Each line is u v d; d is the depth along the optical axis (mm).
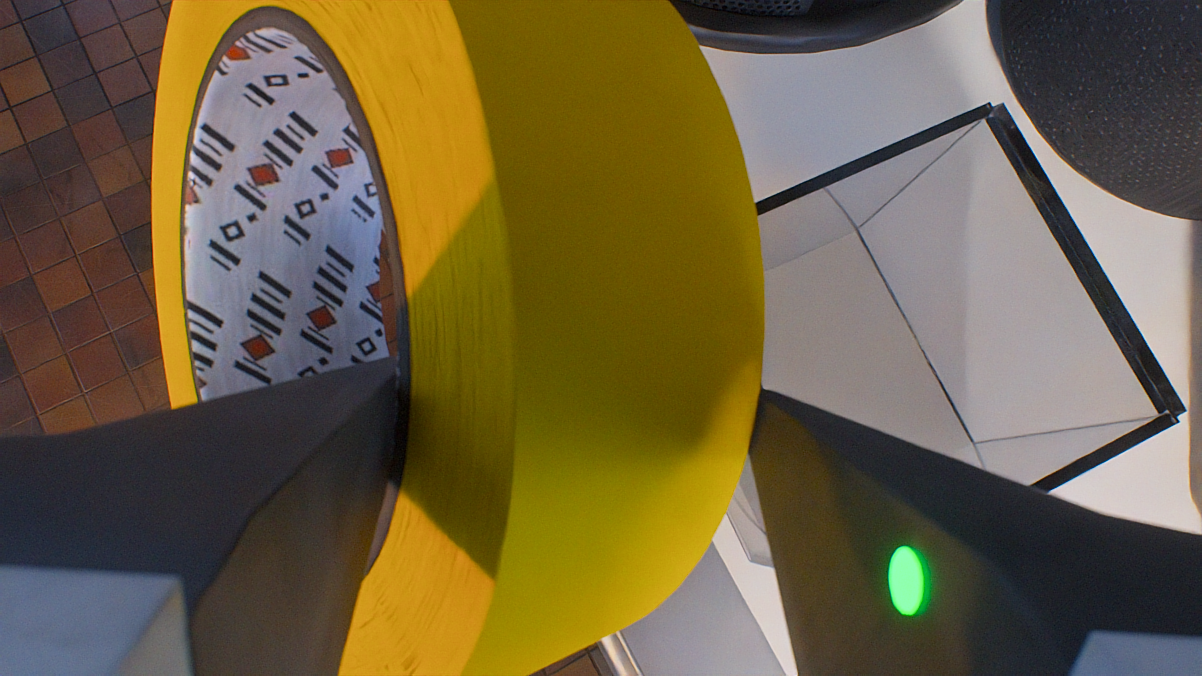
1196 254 248
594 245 74
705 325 86
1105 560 50
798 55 252
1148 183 231
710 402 88
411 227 79
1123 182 236
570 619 90
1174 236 249
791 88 249
